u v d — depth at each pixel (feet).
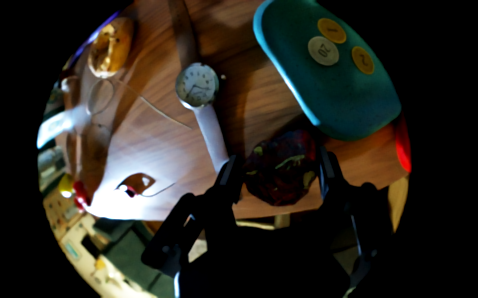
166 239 0.269
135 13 0.326
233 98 0.402
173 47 0.377
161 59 0.404
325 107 0.305
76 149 0.866
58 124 0.775
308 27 0.237
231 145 0.463
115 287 9.182
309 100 0.285
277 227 3.145
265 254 0.199
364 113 0.267
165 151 0.552
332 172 0.270
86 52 0.465
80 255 7.697
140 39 0.384
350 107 0.286
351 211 0.228
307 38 0.255
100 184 0.892
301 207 0.479
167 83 0.436
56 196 7.534
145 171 0.638
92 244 9.363
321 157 0.314
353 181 0.382
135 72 0.449
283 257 0.185
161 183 0.635
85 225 9.045
